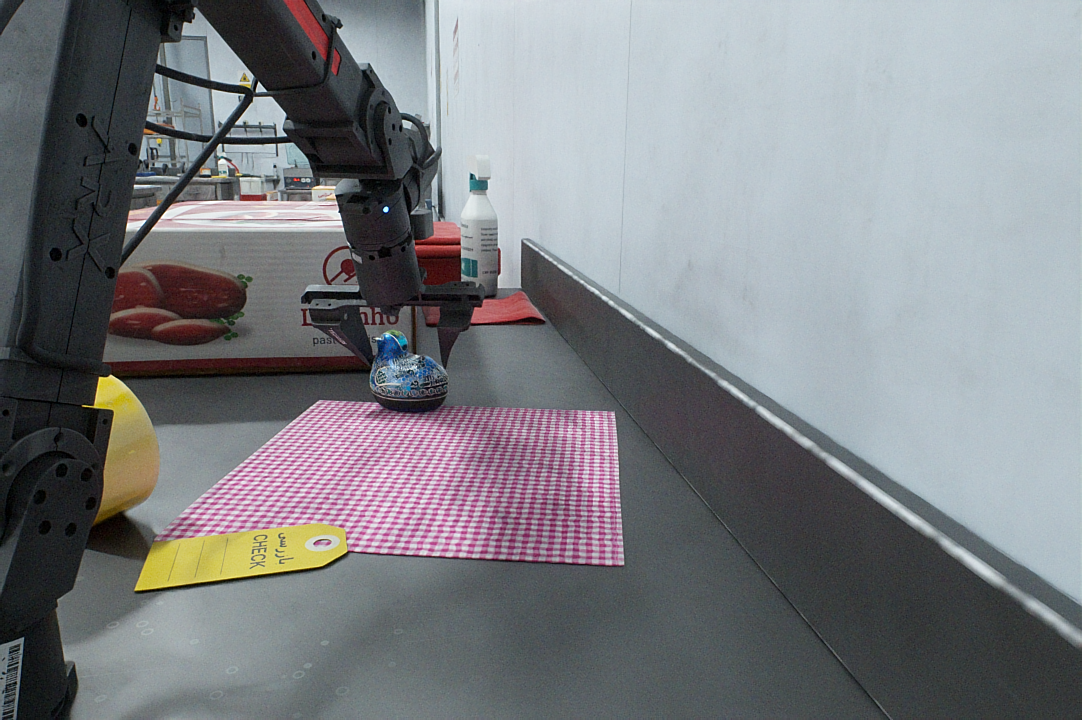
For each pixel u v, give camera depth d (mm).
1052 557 284
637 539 511
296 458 637
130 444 489
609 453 661
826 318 437
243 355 872
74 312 331
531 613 425
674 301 695
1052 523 284
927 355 351
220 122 12541
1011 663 272
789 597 436
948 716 305
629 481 605
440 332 702
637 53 789
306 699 354
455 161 4338
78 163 328
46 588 312
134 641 394
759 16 511
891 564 340
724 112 572
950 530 314
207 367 869
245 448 660
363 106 572
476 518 535
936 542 310
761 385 522
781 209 487
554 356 995
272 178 12719
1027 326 293
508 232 1933
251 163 12782
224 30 474
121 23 345
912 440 363
